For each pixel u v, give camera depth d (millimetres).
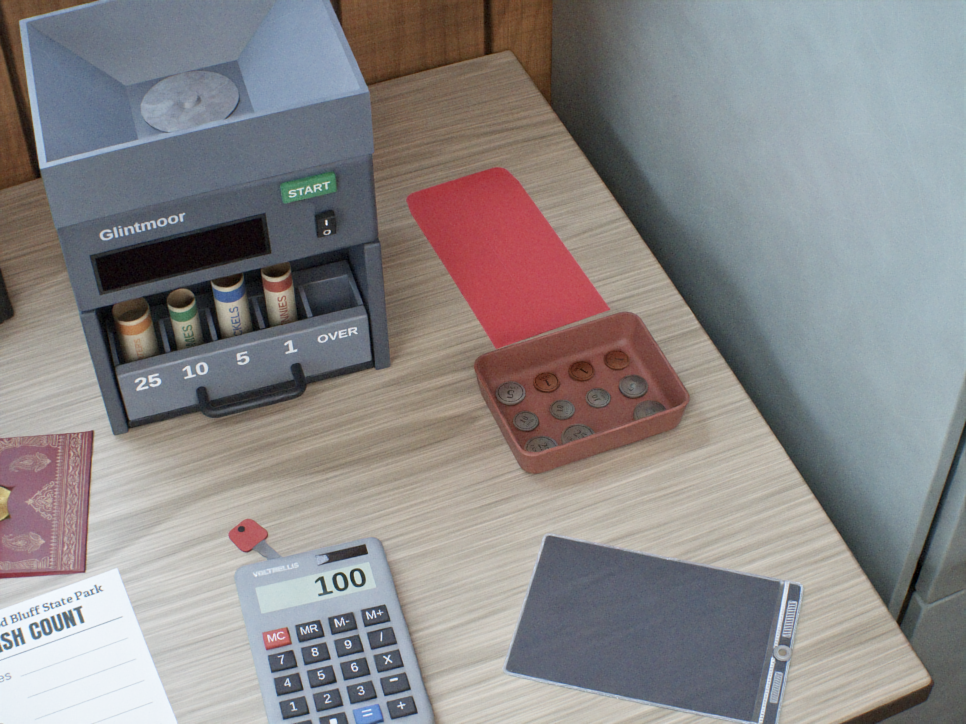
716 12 1087
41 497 1072
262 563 1015
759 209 1121
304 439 1110
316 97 993
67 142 958
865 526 1102
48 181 932
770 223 1111
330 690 954
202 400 1093
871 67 911
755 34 1041
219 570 1035
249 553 1044
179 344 1097
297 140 974
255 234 1018
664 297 1199
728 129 1129
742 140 1113
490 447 1104
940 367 939
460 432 1113
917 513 1020
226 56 1070
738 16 1057
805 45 980
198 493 1078
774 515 1060
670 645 993
